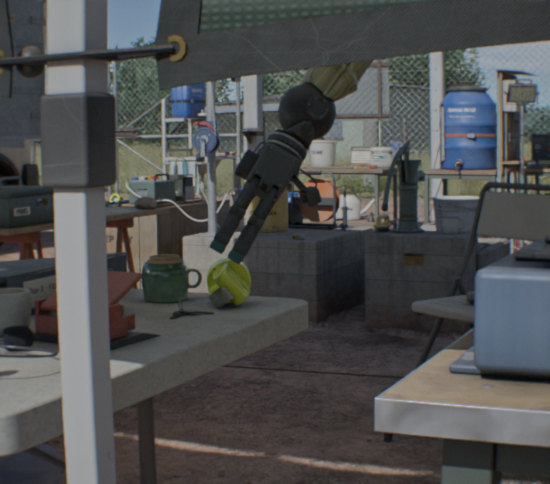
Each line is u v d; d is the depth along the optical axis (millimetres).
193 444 3332
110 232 5932
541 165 8602
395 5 621
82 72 682
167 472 3042
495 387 762
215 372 4376
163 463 3130
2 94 737
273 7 657
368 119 10125
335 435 3420
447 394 745
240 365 4512
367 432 3449
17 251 9258
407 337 5092
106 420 726
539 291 749
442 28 605
